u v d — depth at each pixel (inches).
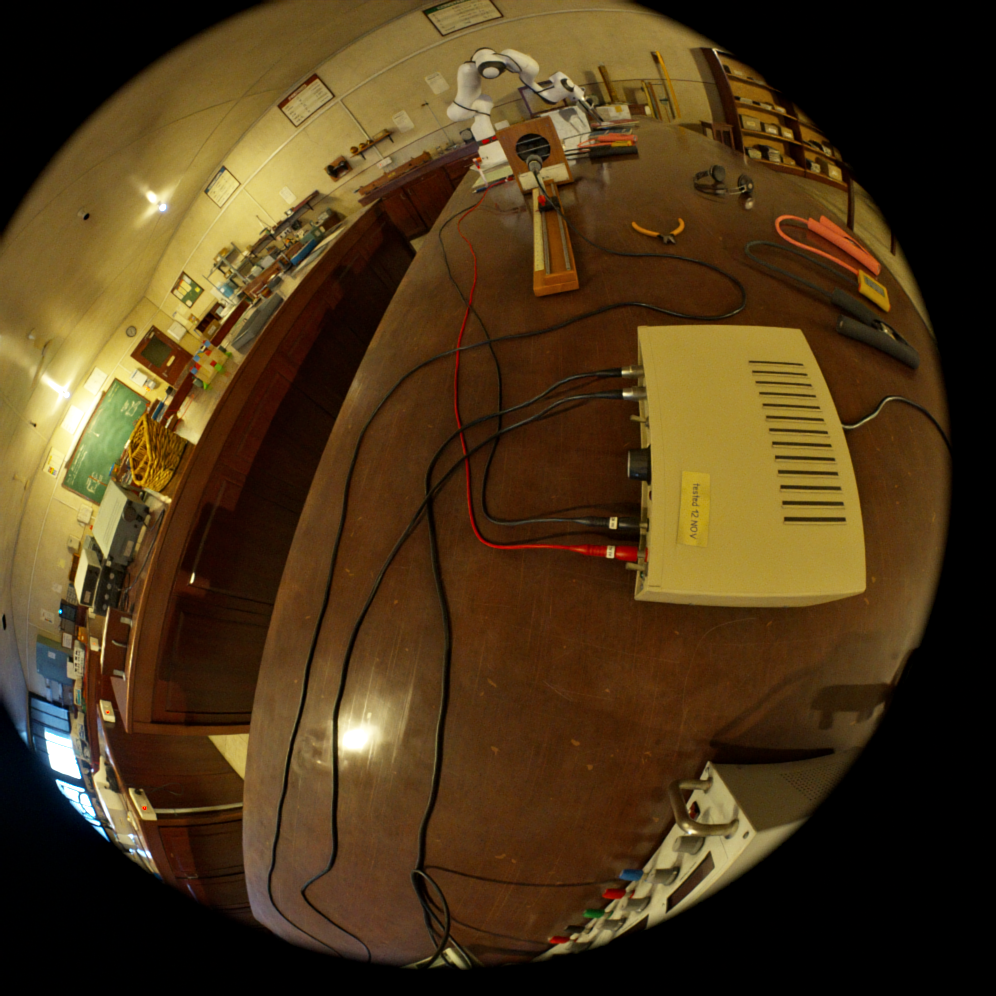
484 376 17.35
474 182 42.16
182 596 38.72
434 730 9.89
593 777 6.70
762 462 5.74
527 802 7.05
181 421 61.64
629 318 14.43
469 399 17.06
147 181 59.29
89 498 178.49
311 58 51.82
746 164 15.43
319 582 16.13
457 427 16.52
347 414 22.21
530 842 5.98
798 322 9.05
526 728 8.63
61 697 91.89
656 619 8.50
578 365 14.67
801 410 5.43
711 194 15.78
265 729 12.99
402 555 14.46
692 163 19.38
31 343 51.01
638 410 12.12
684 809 3.14
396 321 25.68
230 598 46.58
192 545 41.70
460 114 36.18
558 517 11.87
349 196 141.93
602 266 17.28
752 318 10.66
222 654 42.83
